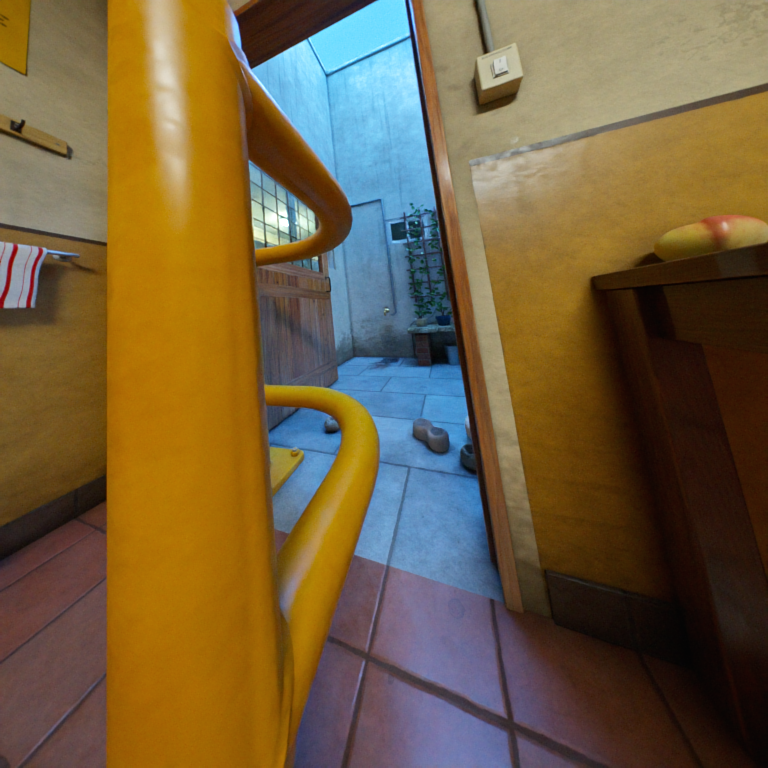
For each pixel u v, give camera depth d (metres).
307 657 0.156
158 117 0.126
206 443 0.116
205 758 0.099
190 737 0.097
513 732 0.260
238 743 0.107
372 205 2.503
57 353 0.613
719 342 0.222
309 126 2.214
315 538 0.222
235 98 0.166
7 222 0.570
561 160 0.390
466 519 0.521
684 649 0.298
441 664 0.313
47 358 0.597
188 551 0.105
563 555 0.351
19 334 0.563
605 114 0.374
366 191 2.541
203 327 0.122
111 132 0.125
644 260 0.345
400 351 2.282
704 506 0.260
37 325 0.590
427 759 0.248
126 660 0.096
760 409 0.296
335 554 0.215
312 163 0.285
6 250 0.528
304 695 0.146
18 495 0.532
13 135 0.594
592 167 0.375
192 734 0.097
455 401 1.157
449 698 0.286
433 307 2.204
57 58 0.691
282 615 0.167
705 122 0.333
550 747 0.250
